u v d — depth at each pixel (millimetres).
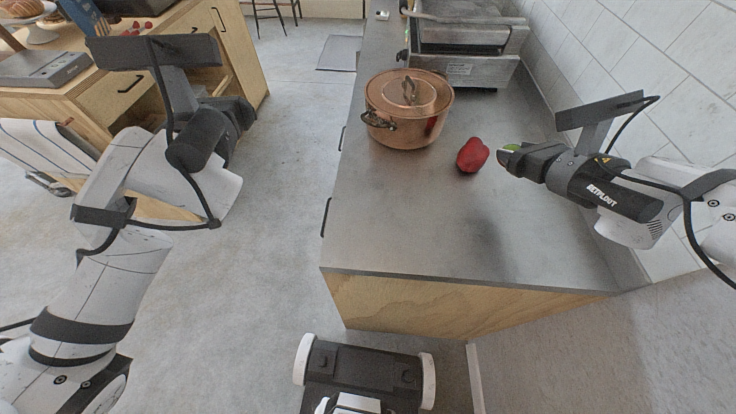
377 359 1022
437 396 1104
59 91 891
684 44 415
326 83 2574
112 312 262
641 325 456
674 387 403
